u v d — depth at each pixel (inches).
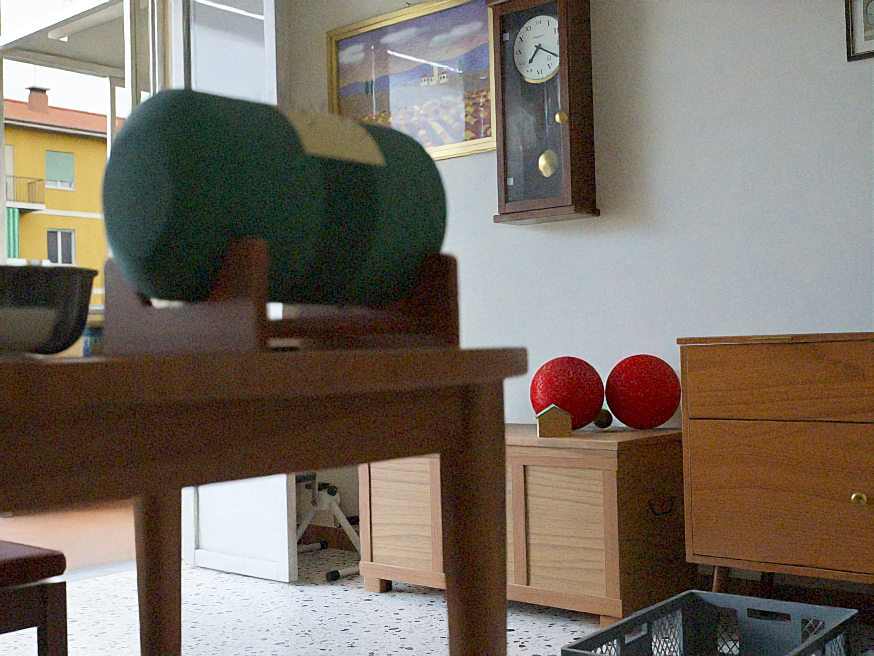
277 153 32.69
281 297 35.38
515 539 116.97
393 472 129.04
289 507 137.12
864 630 108.33
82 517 199.46
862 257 110.82
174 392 28.46
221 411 35.94
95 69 222.88
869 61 110.27
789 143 115.84
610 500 109.18
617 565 108.66
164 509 60.72
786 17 115.98
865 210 110.61
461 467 45.56
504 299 140.91
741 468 102.20
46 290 45.08
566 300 134.61
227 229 31.36
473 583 45.24
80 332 47.65
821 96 113.54
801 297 115.04
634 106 128.21
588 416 120.89
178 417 34.63
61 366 27.46
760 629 98.00
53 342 45.94
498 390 46.31
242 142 31.76
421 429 43.44
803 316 114.91
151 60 159.54
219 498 146.75
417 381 33.34
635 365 120.16
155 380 28.27
